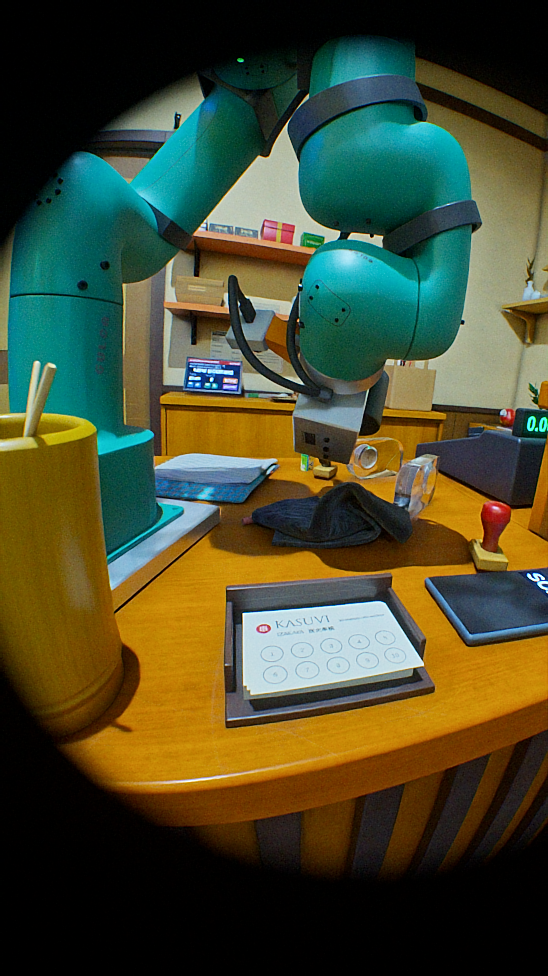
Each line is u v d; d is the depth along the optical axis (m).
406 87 0.211
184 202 0.312
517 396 2.373
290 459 0.635
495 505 0.308
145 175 0.299
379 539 0.358
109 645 0.150
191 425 1.512
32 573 0.112
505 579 0.287
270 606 0.215
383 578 0.236
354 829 0.200
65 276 0.204
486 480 0.524
